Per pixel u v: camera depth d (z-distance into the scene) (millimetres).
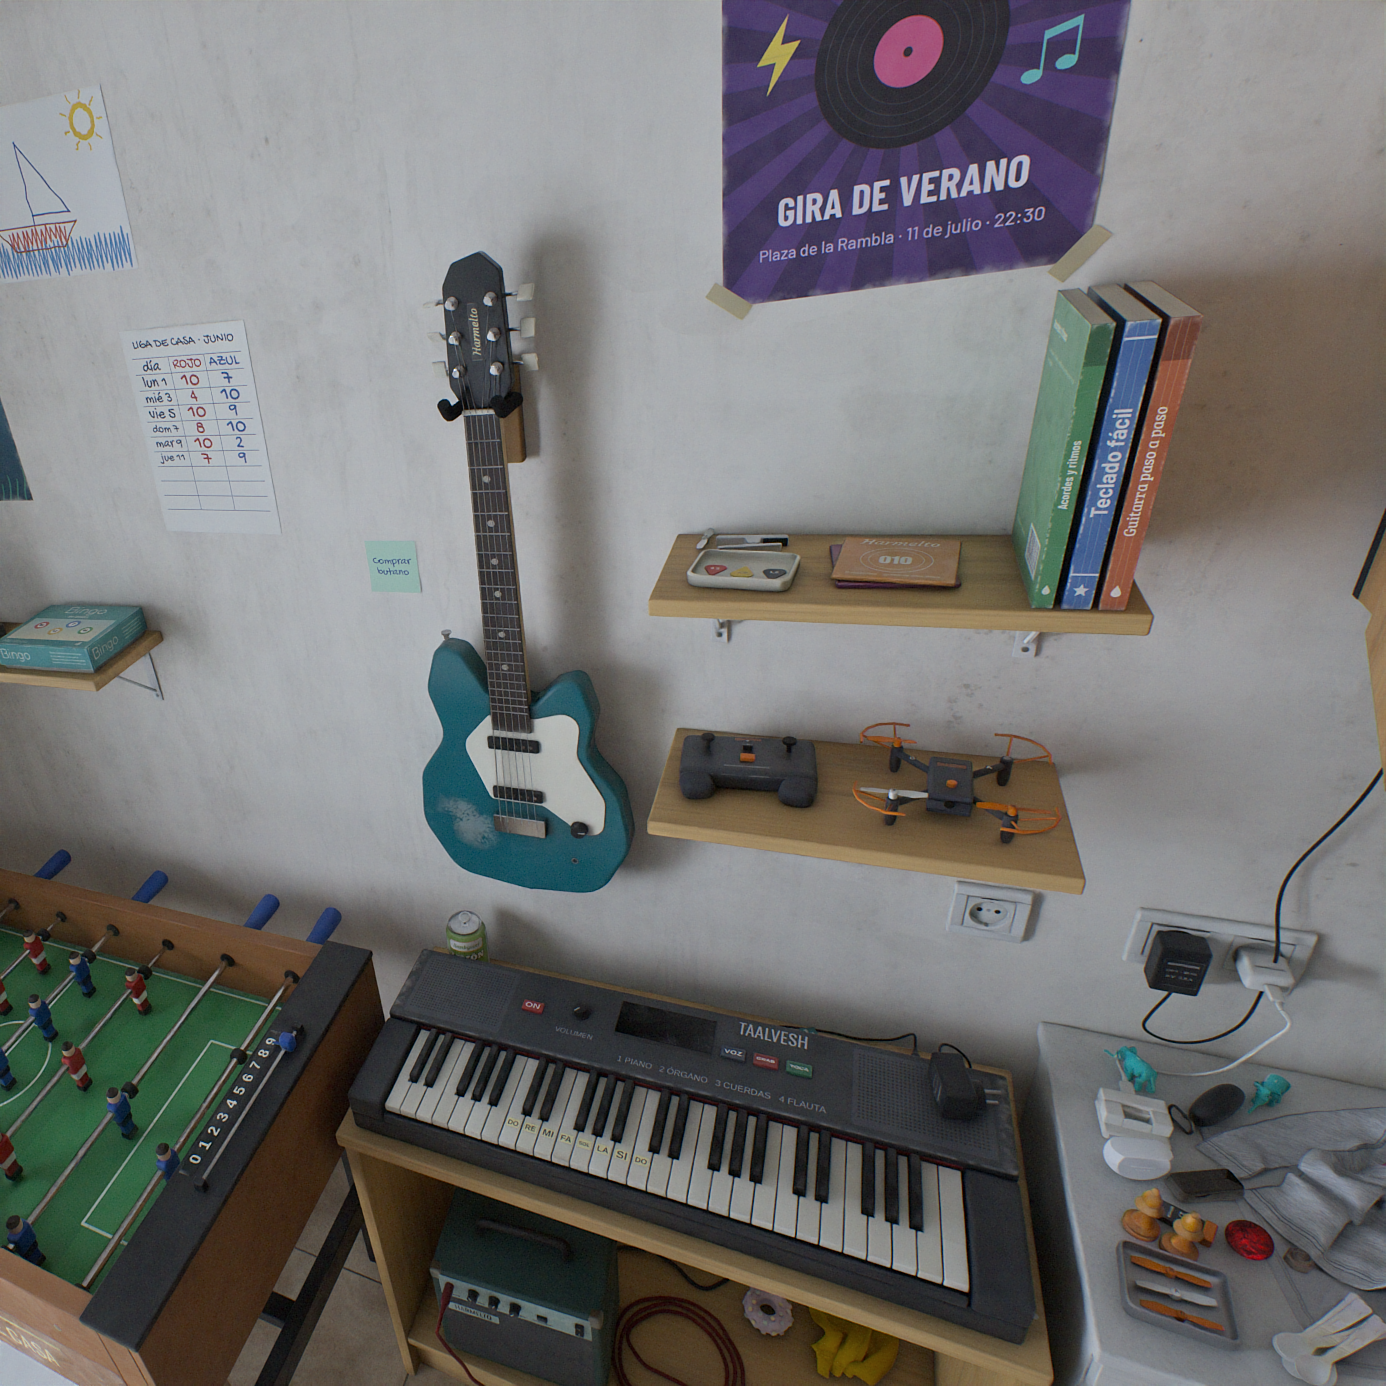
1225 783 956
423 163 1000
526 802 1289
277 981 1554
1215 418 814
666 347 986
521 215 983
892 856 940
